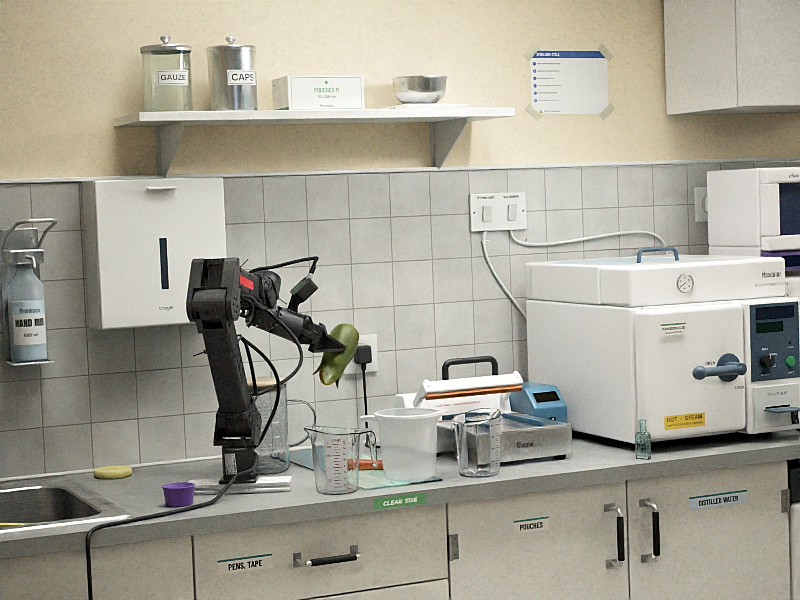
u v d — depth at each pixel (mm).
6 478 3258
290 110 3279
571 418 3525
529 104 3738
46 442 3290
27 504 3151
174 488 2887
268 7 3462
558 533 3136
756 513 3335
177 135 3258
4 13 3227
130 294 3238
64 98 3285
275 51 3472
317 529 2921
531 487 3071
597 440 3493
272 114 3263
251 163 3460
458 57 3658
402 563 2996
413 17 3607
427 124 3632
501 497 3079
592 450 3359
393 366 3613
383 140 3588
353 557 2905
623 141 3853
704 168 3944
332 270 3541
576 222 3797
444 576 3034
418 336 3636
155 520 2781
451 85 3654
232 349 2931
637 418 3291
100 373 3332
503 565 3087
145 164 3362
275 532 2887
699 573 3281
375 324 3590
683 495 3256
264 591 2883
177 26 3379
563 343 3537
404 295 3617
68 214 3290
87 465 3328
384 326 3599
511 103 3721
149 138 3363
